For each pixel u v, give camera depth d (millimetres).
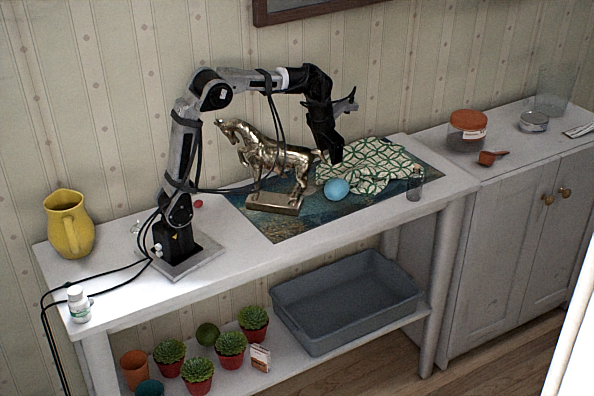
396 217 1677
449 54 1992
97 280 1474
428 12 1866
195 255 1524
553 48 2226
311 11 1638
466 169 1886
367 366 2302
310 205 1705
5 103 1400
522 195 1953
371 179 1753
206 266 1510
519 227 2036
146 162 1647
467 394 2200
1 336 1693
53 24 1368
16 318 1688
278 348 1932
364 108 1928
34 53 1378
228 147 1751
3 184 1488
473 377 2260
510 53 2130
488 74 2127
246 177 1835
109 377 1487
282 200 1681
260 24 1583
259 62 1666
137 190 1675
